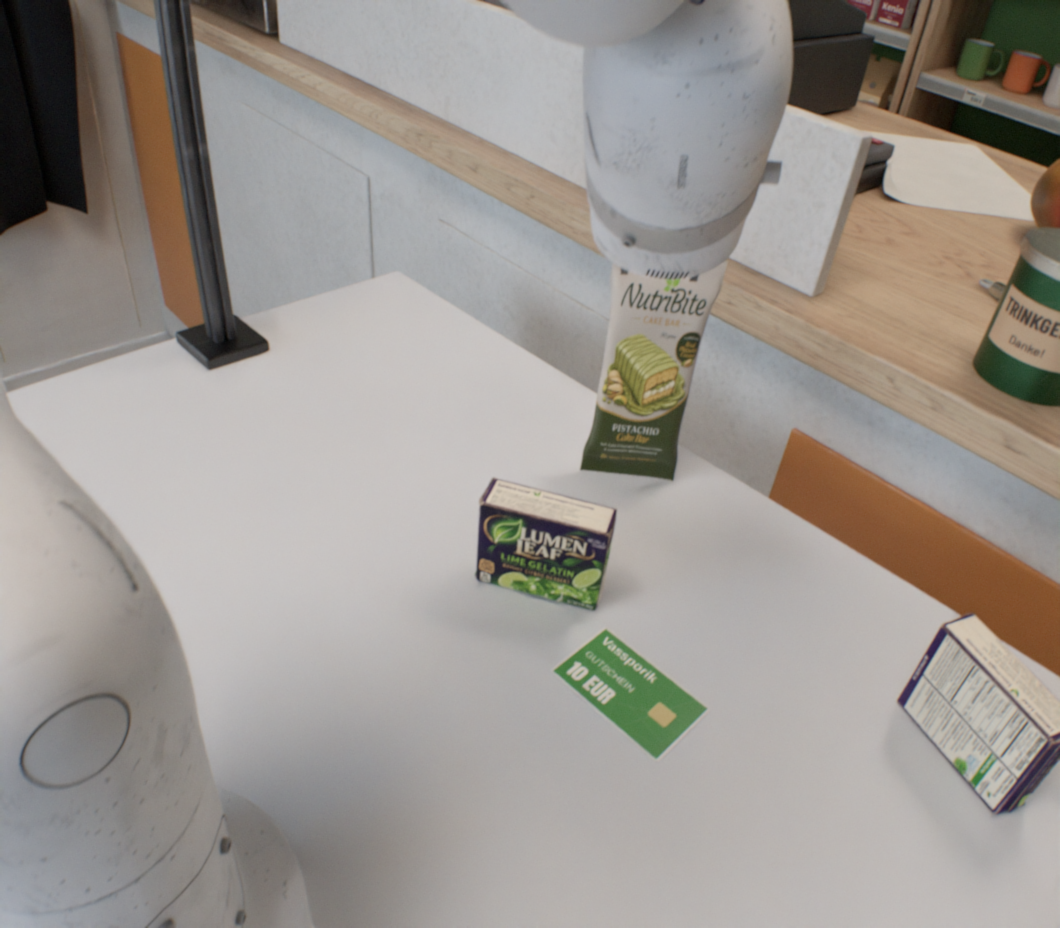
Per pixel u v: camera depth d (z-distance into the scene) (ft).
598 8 0.771
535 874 1.407
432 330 2.763
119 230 6.408
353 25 3.700
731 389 2.789
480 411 2.429
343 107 3.744
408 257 3.978
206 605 1.788
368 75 3.753
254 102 4.566
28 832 0.667
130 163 6.409
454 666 1.719
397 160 3.755
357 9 3.636
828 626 1.898
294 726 1.583
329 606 1.814
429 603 1.844
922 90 7.656
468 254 3.579
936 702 1.643
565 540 1.754
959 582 2.400
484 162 3.162
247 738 1.555
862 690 1.766
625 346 1.988
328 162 4.171
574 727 1.633
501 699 1.667
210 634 1.730
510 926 1.339
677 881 1.419
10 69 5.268
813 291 2.479
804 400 2.590
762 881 1.431
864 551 2.607
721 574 1.995
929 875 1.459
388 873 1.387
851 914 1.396
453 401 2.457
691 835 1.485
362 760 1.541
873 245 2.837
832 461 2.572
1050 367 2.063
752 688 1.744
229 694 1.624
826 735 1.672
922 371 2.206
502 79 3.127
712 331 2.760
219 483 2.090
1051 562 2.193
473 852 1.427
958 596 2.418
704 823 1.504
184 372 2.447
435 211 3.679
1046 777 1.633
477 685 1.688
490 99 3.216
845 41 3.804
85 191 5.956
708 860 1.452
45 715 0.612
